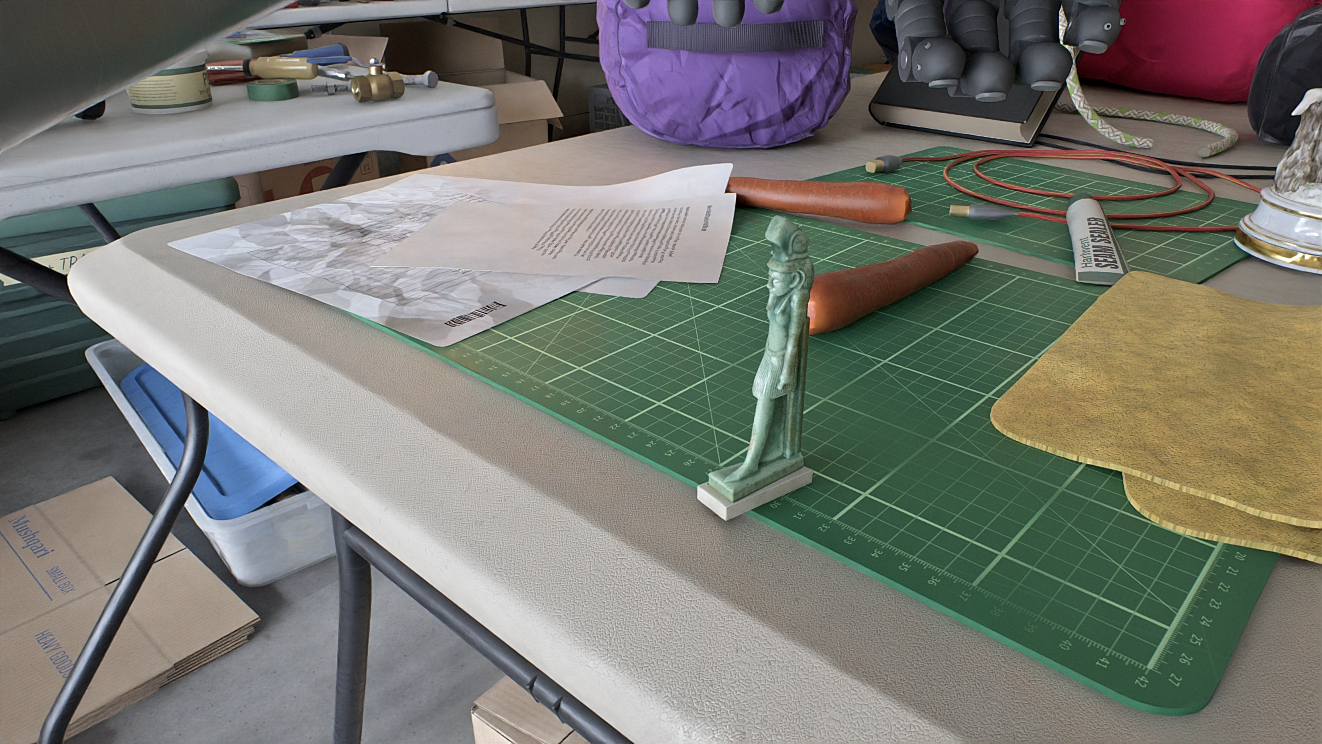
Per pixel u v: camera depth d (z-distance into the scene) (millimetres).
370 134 1001
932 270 478
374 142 1008
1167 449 328
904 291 460
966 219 609
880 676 240
